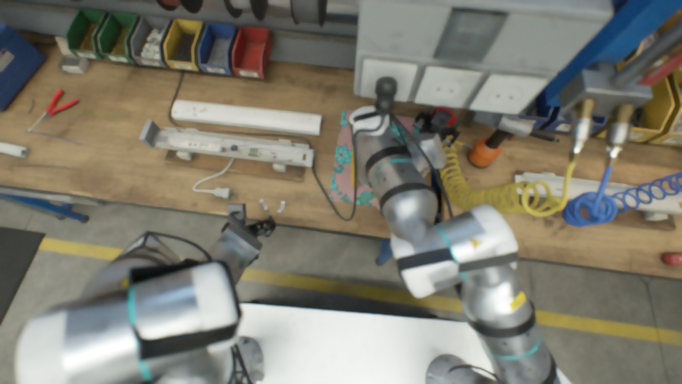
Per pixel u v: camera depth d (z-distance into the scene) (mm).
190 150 1048
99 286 369
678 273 957
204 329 315
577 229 1008
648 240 995
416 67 462
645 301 1773
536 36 396
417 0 374
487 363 955
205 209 1031
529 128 875
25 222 1940
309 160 1048
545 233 1003
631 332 1714
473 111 897
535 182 548
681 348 1685
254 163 1078
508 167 1090
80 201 1472
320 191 1056
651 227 1005
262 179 1072
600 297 1781
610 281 1814
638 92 443
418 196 545
